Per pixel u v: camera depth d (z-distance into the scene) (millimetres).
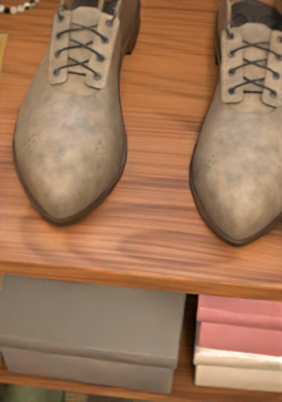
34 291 978
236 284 670
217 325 897
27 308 964
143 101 787
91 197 696
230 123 695
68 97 711
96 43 715
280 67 705
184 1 875
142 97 790
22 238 695
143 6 870
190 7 869
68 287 981
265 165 676
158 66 815
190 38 840
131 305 967
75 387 1037
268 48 710
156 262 681
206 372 998
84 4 827
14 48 832
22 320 954
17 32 846
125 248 689
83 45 713
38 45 834
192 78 805
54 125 697
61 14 726
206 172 687
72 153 683
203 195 692
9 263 686
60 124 697
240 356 943
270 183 673
